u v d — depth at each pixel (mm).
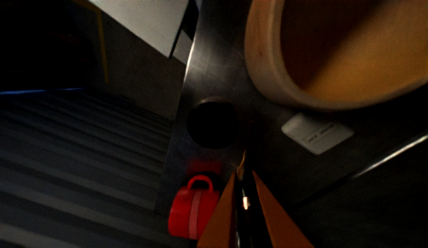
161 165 637
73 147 533
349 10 71
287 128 128
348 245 263
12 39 534
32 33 600
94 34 822
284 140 151
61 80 941
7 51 675
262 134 151
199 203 175
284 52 97
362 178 163
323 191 194
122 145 655
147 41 228
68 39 730
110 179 486
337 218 218
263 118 140
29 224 315
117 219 391
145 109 1078
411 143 132
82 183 441
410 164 142
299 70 97
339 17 76
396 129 124
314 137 125
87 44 829
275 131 146
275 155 165
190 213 166
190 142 176
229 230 59
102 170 504
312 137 126
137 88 983
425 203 169
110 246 336
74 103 783
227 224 63
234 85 125
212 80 126
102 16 761
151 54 833
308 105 56
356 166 155
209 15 100
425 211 177
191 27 428
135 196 469
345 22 75
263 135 151
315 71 91
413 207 177
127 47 833
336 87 76
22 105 622
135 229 389
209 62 118
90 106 824
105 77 974
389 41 62
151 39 226
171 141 180
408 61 53
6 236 289
